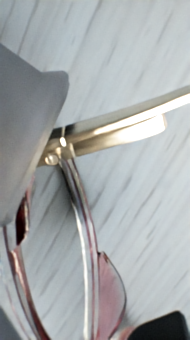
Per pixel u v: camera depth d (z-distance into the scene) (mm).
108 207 136
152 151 125
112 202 135
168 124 120
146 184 131
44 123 60
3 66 53
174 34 107
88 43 110
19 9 107
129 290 154
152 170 128
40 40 110
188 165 126
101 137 78
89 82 115
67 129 79
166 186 130
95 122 78
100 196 134
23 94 56
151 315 160
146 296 155
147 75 113
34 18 108
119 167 128
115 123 76
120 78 114
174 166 127
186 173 128
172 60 111
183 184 130
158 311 159
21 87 57
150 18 106
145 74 113
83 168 129
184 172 128
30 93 60
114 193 133
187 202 133
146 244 142
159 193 132
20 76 59
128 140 78
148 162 127
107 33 108
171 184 130
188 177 128
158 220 137
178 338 113
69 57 112
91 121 78
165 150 124
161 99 77
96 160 128
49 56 112
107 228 140
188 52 109
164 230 139
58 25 108
